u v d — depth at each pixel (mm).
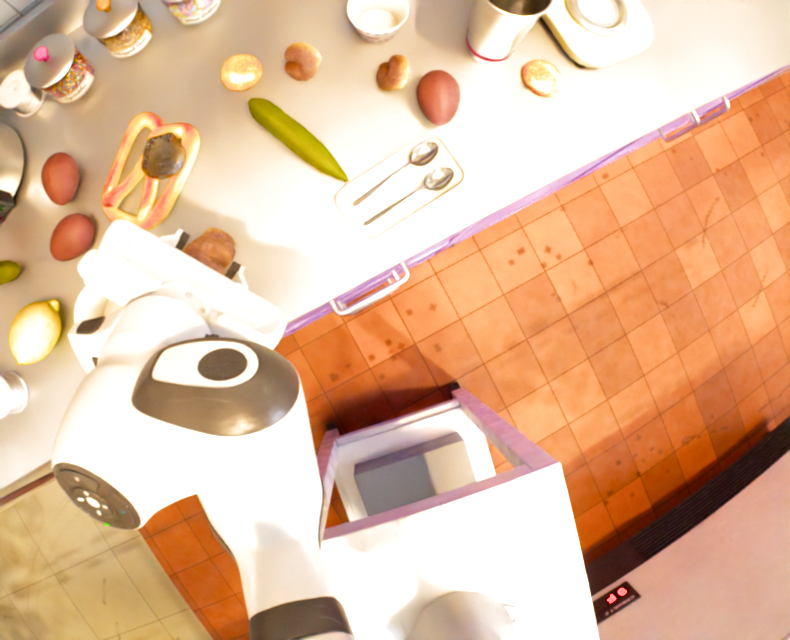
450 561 746
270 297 731
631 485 1660
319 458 1262
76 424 315
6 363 724
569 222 1640
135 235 486
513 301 1641
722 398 1662
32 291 723
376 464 1354
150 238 497
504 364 1644
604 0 697
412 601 746
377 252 732
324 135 728
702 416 1661
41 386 726
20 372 725
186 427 318
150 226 712
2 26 632
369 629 746
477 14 610
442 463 1323
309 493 387
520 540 747
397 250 733
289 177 728
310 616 312
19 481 1031
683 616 1060
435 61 729
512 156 733
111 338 389
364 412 1638
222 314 477
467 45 713
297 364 1632
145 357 372
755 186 1651
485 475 1427
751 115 1647
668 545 1385
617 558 1497
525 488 746
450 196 733
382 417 1639
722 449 1666
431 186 724
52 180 665
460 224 734
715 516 1339
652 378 1655
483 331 1641
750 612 926
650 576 1283
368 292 1632
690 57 736
